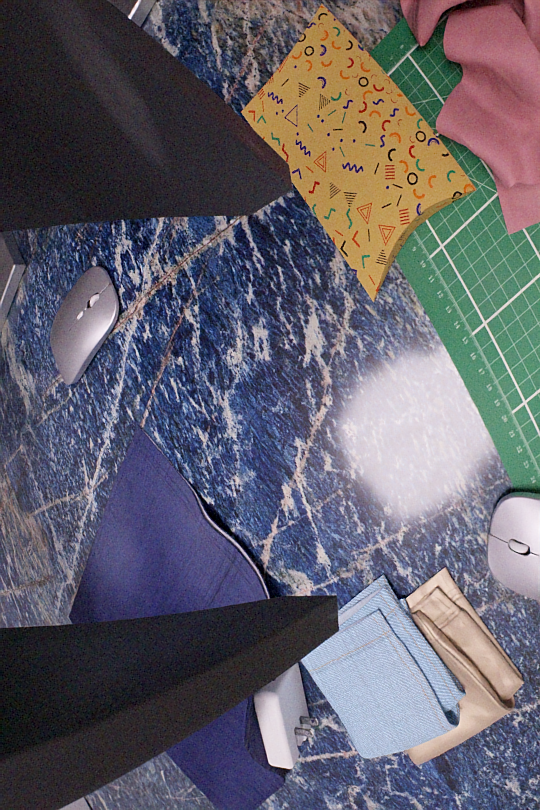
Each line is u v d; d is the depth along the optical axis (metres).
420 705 0.290
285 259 0.314
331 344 0.308
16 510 0.545
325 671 0.336
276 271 0.319
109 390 0.418
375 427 0.302
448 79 0.241
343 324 0.302
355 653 0.319
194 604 0.403
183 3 0.320
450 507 0.284
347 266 0.294
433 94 0.247
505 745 0.283
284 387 0.330
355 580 0.325
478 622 0.282
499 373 0.256
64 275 0.429
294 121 0.270
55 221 0.069
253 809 0.418
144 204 0.070
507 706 0.272
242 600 0.375
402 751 0.326
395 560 0.308
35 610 0.566
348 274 0.295
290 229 0.309
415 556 0.300
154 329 0.380
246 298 0.334
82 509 0.468
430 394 0.281
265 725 0.324
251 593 0.366
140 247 0.375
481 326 0.257
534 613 0.264
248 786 0.414
